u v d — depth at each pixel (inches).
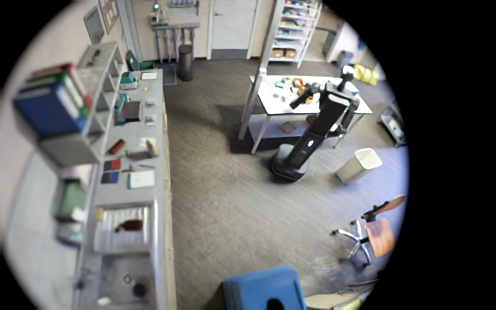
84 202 45.31
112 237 51.13
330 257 79.77
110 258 51.81
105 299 45.79
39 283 30.63
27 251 29.55
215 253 81.67
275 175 103.38
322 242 83.62
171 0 124.74
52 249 36.87
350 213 91.12
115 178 60.61
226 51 165.17
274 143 115.83
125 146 68.34
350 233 85.45
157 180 60.85
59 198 41.70
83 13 54.20
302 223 88.80
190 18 137.99
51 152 38.82
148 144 61.85
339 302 45.75
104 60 53.78
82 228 49.94
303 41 159.00
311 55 185.16
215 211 92.03
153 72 95.12
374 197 95.87
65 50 46.08
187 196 96.17
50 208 38.08
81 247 47.75
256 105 135.13
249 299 45.77
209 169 105.11
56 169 42.08
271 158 109.61
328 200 95.27
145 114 77.58
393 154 113.61
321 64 175.22
